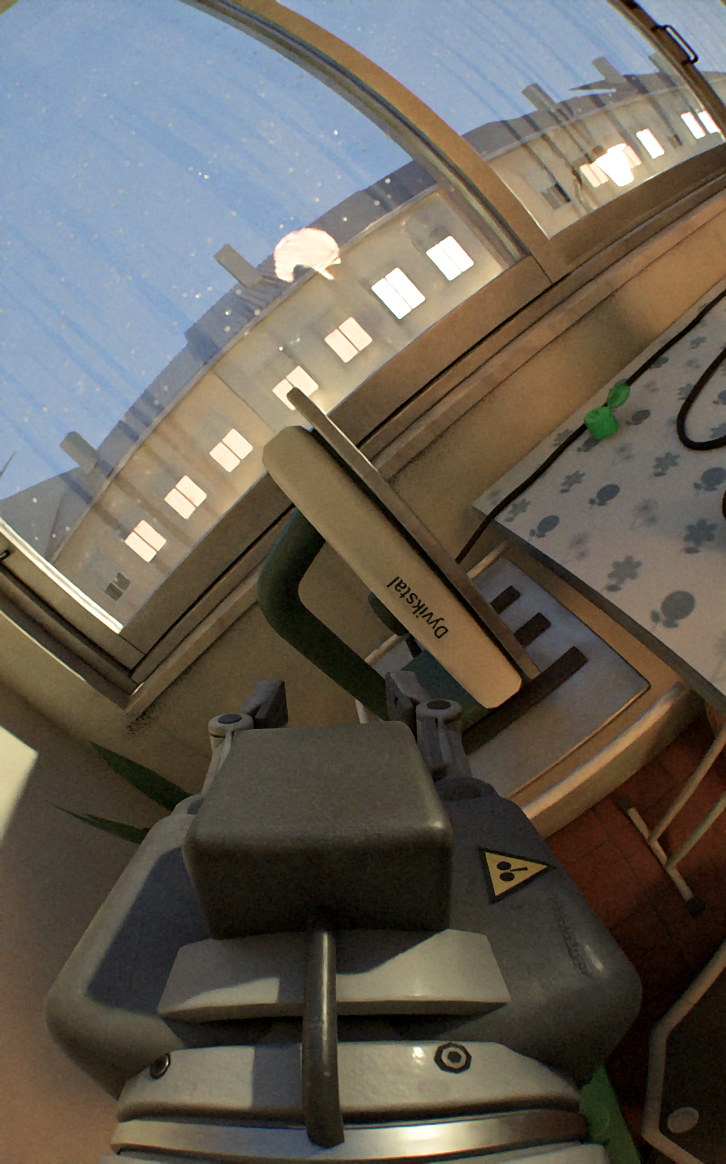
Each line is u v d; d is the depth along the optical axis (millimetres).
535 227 378
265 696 161
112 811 518
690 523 217
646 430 301
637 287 381
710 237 340
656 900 590
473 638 241
